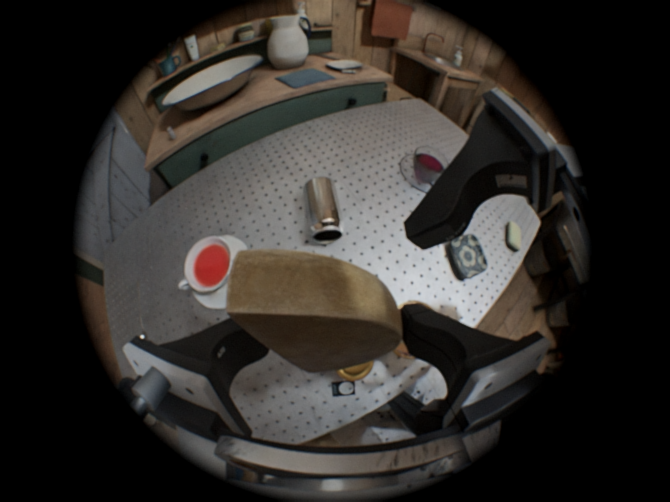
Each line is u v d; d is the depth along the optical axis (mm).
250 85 551
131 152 495
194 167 542
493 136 58
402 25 590
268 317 63
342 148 519
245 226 422
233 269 69
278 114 563
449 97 1384
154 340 307
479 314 350
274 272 70
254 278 67
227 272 315
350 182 471
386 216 436
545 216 989
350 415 279
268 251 77
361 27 635
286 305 63
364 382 306
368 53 829
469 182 68
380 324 78
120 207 634
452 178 73
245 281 66
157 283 362
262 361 318
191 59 436
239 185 468
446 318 89
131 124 472
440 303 363
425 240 86
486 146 61
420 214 83
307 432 261
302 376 310
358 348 99
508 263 395
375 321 76
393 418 393
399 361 321
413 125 586
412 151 528
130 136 439
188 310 345
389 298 92
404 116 607
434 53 888
